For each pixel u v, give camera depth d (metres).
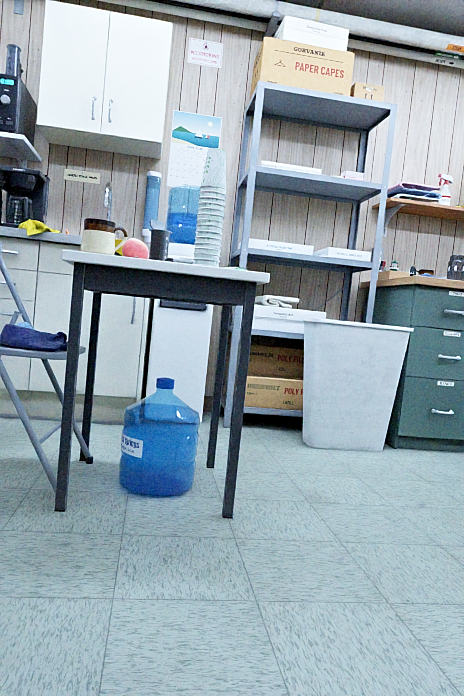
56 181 2.943
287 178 2.864
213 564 1.252
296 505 1.711
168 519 1.492
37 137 2.910
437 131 3.242
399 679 0.904
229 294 1.495
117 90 2.668
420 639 1.029
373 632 1.037
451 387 2.679
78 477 1.769
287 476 2.020
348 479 2.062
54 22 2.599
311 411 2.516
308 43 2.724
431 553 1.441
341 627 1.043
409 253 3.281
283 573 1.242
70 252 1.388
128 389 2.539
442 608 1.155
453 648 1.010
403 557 1.397
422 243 3.288
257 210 3.120
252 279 1.465
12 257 2.413
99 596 1.067
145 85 2.686
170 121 3.006
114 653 0.898
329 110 2.928
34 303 2.444
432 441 2.732
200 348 2.716
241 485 1.857
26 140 2.579
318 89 2.751
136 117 2.692
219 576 1.197
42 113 2.625
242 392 1.518
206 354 2.725
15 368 2.455
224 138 3.058
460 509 1.836
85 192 2.970
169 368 2.701
